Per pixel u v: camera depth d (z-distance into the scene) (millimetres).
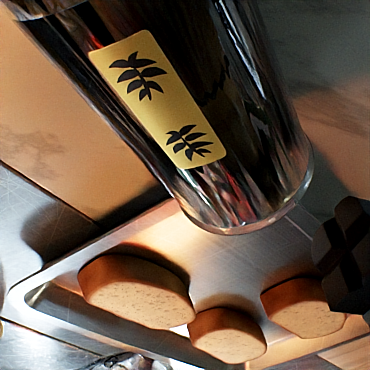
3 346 401
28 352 415
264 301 344
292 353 421
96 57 112
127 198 254
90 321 331
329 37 185
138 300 304
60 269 262
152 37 108
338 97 211
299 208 236
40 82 190
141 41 108
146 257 293
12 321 365
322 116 219
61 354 423
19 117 203
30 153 221
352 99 212
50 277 268
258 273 322
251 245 293
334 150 239
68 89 195
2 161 226
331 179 257
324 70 198
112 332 345
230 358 409
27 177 237
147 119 130
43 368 451
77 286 315
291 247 300
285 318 349
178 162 147
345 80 203
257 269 318
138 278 284
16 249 282
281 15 176
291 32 183
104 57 112
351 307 90
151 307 313
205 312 359
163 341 383
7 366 442
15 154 221
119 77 117
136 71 115
